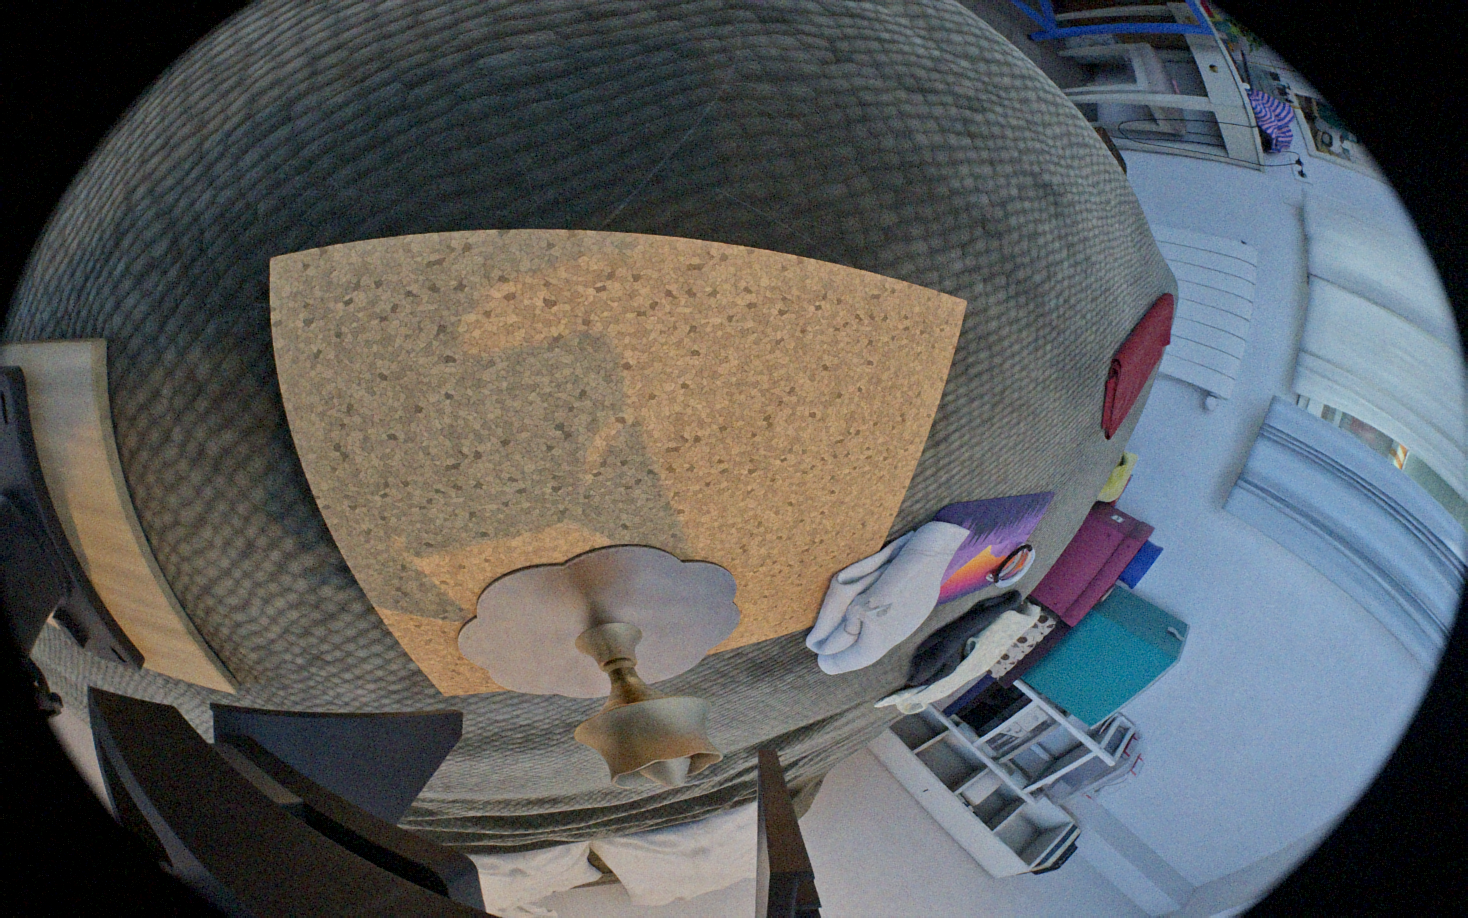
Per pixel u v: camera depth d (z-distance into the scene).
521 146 0.066
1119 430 0.347
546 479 0.116
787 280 0.112
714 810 0.591
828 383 0.139
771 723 0.339
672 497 0.138
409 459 0.094
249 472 0.073
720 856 0.559
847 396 0.146
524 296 0.087
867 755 1.302
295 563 0.092
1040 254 0.154
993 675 1.053
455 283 0.077
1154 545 0.758
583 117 0.066
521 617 0.136
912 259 0.129
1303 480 0.402
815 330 0.126
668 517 0.142
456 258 0.074
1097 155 0.121
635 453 0.124
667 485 0.135
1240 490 0.604
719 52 0.062
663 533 0.145
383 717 0.061
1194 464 0.835
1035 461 0.262
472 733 0.178
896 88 0.083
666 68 0.062
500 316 0.087
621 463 0.124
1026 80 0.082
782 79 0.073
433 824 0.241
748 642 0.213
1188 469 0.856
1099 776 0.770
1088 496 0.399
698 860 0.544
